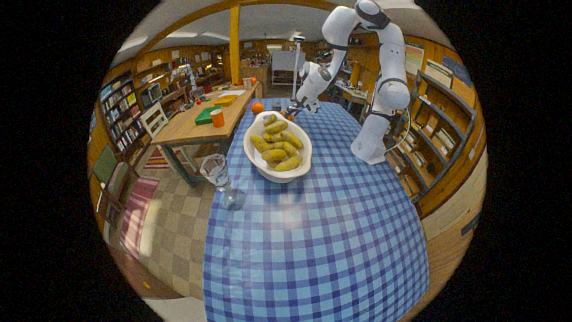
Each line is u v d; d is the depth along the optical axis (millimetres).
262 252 251
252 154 434
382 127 392
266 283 192
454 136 398
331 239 281
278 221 316
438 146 579
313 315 122
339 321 91
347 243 269
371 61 1653
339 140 609
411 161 949
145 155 1368
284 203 357
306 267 228
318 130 658
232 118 759
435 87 511
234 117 769
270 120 459
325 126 699
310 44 4495
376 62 1528
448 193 479
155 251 477
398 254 207
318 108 509
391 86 247
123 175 607
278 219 320
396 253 213
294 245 270
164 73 1501
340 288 176
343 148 564
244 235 277
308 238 285
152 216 732
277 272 216
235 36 1065
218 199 342
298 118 742
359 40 1597
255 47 4445
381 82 292
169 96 1778
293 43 4455
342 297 154
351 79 2114
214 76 4183
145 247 425
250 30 2438
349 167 477
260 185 395
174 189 1064
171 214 848
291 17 1505
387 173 464
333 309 129
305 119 740
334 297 158
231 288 166
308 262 238
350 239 277
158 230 661
